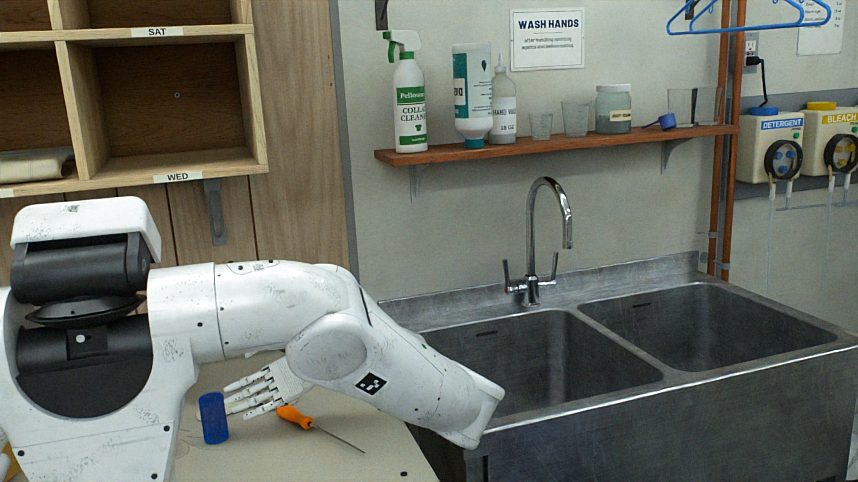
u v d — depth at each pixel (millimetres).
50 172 1129
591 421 1269
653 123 1744
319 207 1615
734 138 1843
